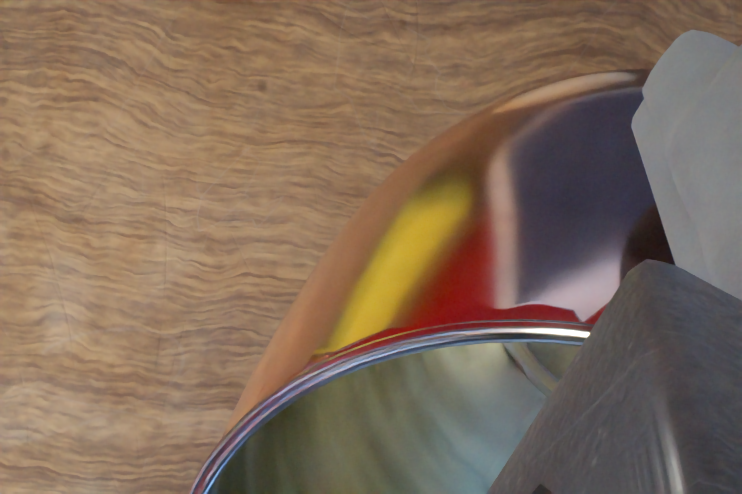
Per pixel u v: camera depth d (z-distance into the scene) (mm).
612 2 308
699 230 94
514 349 226
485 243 135
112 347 293
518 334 120
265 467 177
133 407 290
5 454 288
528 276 128
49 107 304
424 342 124
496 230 136
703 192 97
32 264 297
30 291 296
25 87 305
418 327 127
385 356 125
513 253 132
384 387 210
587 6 308
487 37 307
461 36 307
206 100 304
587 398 52
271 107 304
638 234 132
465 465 218
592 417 50
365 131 302
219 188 300
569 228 134
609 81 167
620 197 138
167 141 302
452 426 219
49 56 307
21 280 296
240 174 301
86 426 290
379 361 126
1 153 302
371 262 144
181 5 309
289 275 296
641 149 124
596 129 152
